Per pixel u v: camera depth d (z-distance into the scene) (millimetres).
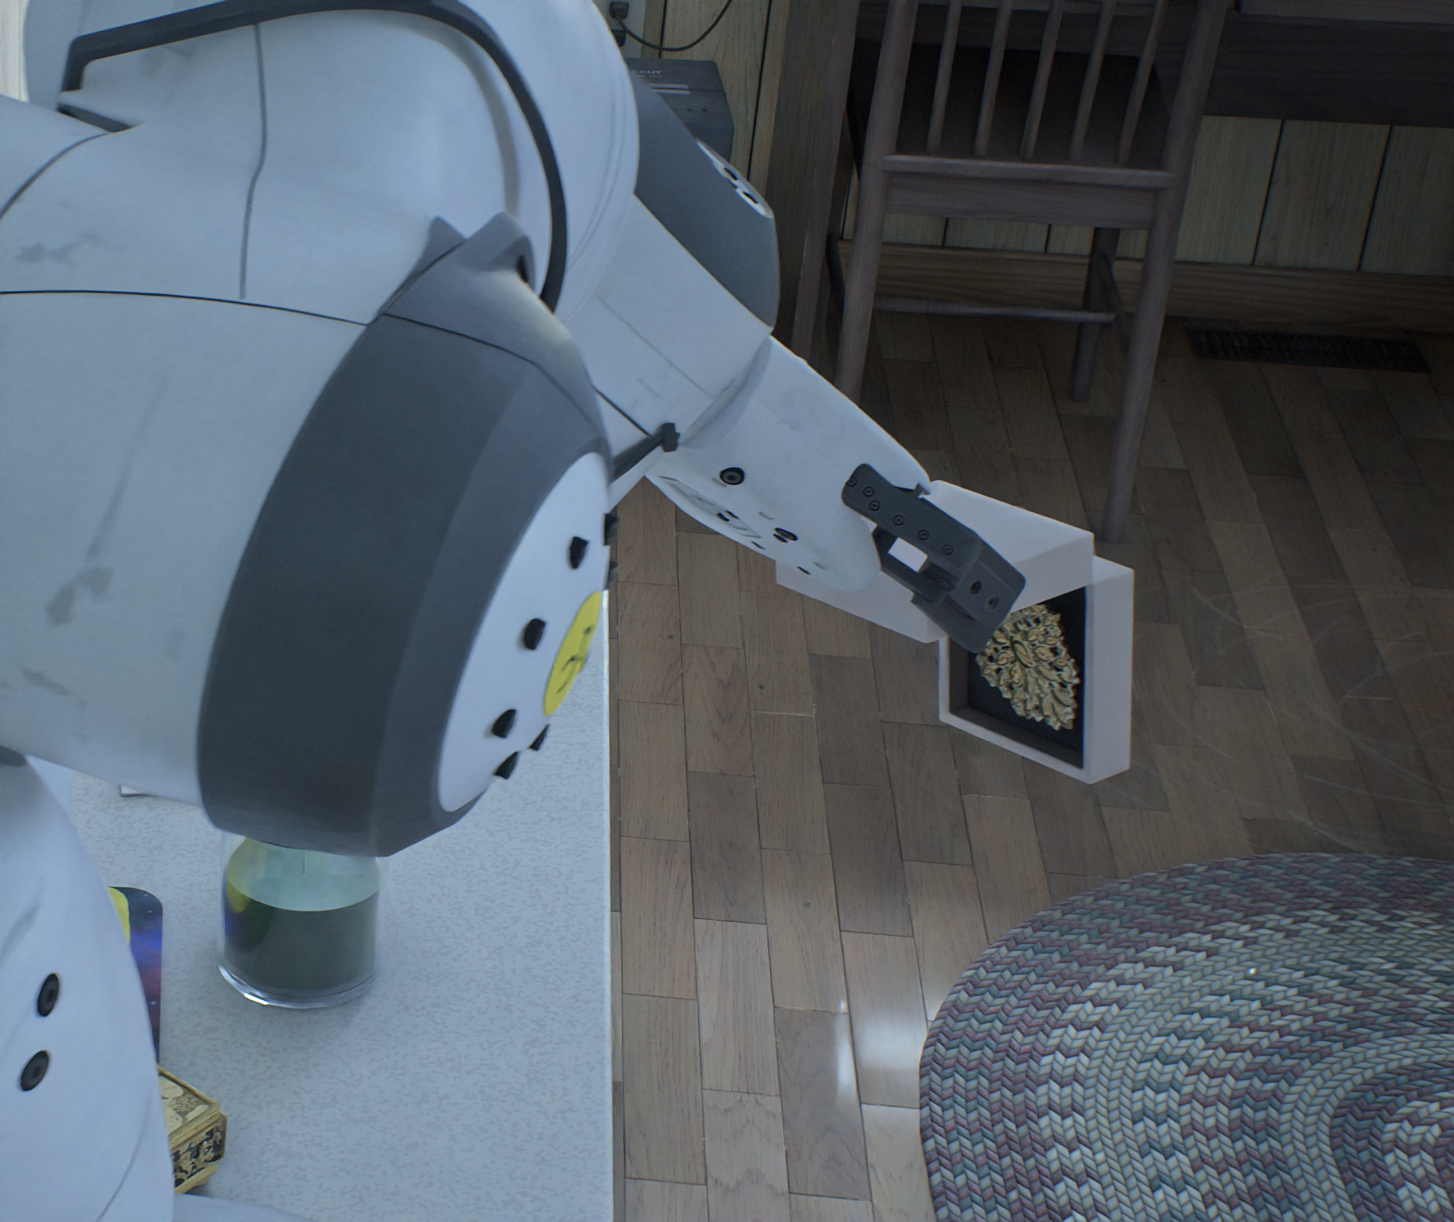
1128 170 3906
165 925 1661
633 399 946
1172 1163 3022
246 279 569
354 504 549
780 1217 2931
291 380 558
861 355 4022
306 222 586
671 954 3275
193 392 557
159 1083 1474
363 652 550
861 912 3357
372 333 562
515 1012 1610
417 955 1648
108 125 625
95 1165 650
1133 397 4015
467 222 654
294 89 622
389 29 624
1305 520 4169
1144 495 4212
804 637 3850
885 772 3596
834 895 3381
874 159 3922
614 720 3666
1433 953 3338
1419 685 3817
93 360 559
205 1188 1483
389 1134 1523
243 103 621
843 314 4014
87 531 557
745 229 949
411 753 562
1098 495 4206
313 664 552
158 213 577
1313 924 3372
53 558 560
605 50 716
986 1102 3086
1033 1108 3081
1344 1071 3158
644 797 3528
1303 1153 3045
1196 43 3815
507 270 601
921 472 1143
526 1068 1572
